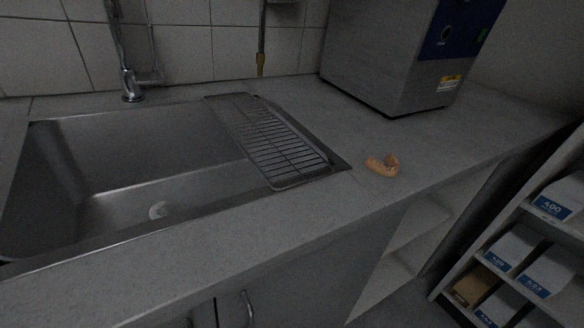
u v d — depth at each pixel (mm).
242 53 789
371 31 685
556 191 793
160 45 667
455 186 981
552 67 938
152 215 633
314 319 682
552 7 910
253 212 396
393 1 615
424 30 575
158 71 638
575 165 937
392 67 659
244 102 744
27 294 273
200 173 777
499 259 966
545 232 1050
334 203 432
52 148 551
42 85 595
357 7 704
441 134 685
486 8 639
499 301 1101
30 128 504
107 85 656
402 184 493
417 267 1223
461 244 1309
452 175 539
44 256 304
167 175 739
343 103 776
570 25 887
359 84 763
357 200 444
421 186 495
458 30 631
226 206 397
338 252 503
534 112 903
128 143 637
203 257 327
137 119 619
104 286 286
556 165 773
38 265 295
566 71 914
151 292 286
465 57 716
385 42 658
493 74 1079
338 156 541
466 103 905
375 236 562
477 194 937
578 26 874
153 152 682
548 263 932
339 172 498
